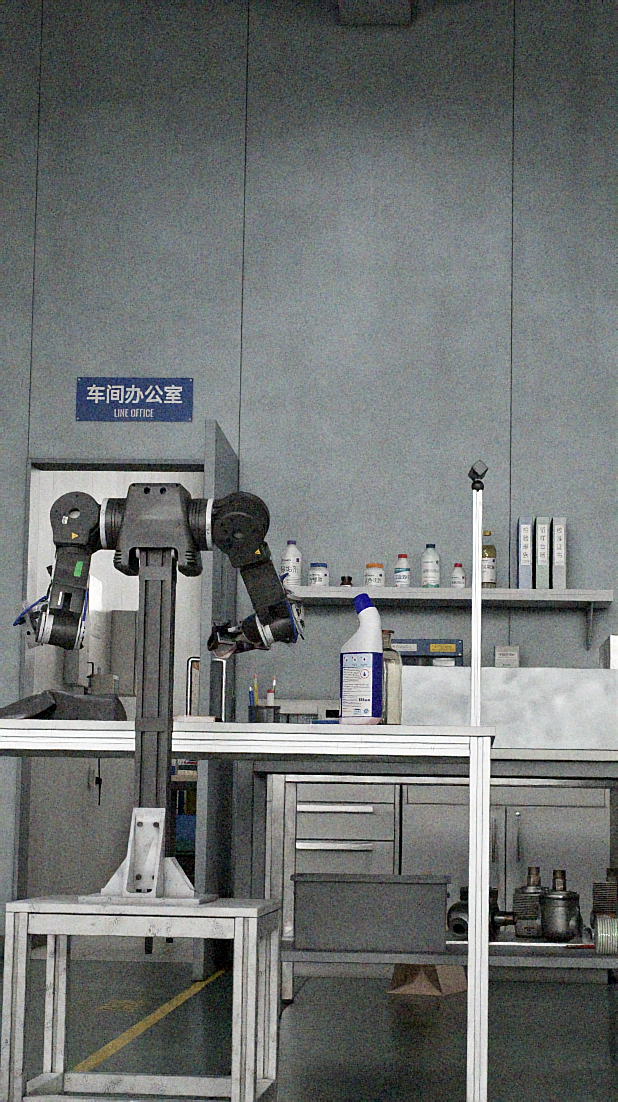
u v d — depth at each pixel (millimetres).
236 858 5512
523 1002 7694
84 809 11479
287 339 9537
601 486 9385
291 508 9454
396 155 9599
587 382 9438
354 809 8694
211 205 9623
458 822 8680
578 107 9574
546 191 9541
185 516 4149
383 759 5104
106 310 9599
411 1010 7307
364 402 9486
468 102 9606
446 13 9656
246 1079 3879
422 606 9374
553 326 9474
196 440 9512
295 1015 7056
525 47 9618
